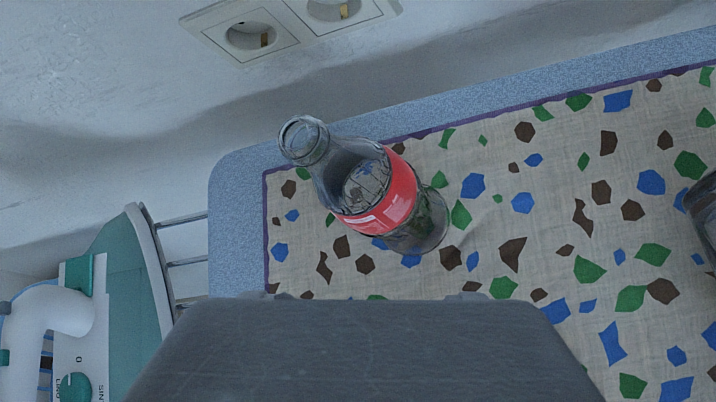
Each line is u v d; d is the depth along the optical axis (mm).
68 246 980
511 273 389
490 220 405
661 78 380
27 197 744
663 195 361
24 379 376
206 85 527
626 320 350
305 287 450
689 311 335
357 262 438
